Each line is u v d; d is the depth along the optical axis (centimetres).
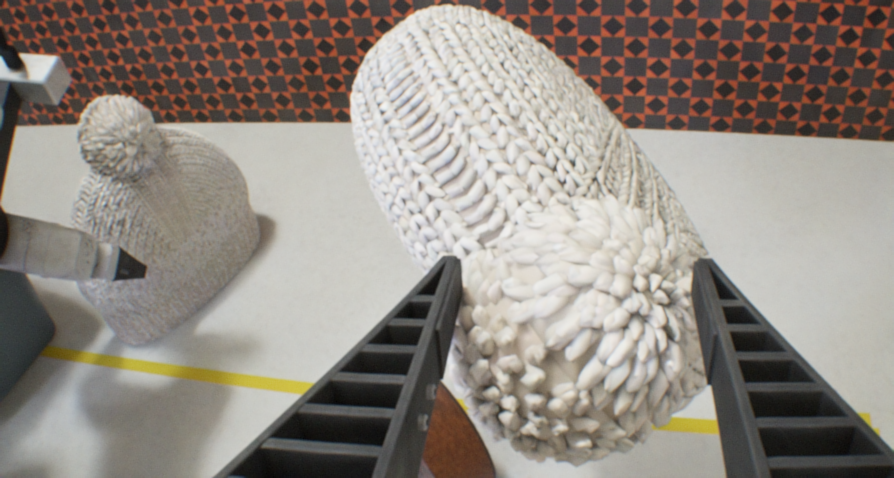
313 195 84.2
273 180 86.9
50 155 96.9
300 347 69.1
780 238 72.2
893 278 67.0
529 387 18.6
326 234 79.5
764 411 14.8
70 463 62.1
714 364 17.0
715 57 78.0
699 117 83.8
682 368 19.2
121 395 67.0
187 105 95.7
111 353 70.8
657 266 20.2
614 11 76.5
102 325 73.6
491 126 23.4
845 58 74.8
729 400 15.1
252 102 93.5
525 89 24.9
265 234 80.5
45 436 64.3
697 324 19.0
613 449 20.3
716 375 16.7
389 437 14.0
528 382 18.6
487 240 22.9
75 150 96.9
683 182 79.3
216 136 94.7
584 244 20.0
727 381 15.4
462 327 20.3
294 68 88.7
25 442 64.0
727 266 70.5
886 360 60.9
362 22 82.7
